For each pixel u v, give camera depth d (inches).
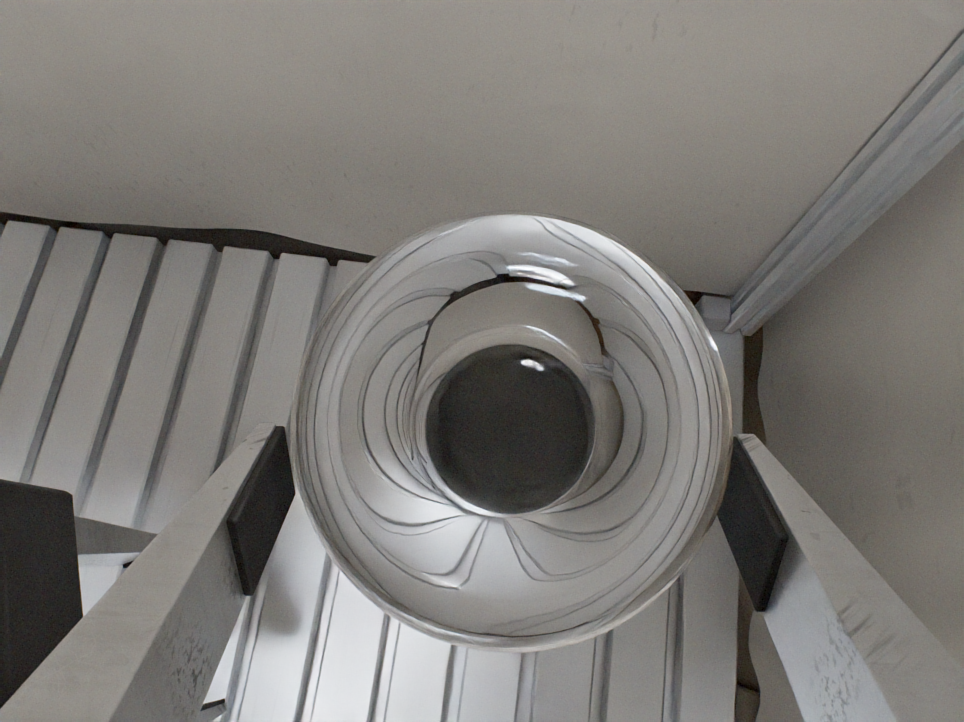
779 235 15.22
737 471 5.53
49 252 19.47
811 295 15.37
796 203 14.00
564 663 15.58
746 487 5.32
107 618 3.95
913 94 10.12
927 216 11.19
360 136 13.72
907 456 10.79
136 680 3.62
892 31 9.67
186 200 17.78
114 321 18.33
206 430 17.36
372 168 14.76
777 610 4.85
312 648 16.01
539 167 14.16
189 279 18.70
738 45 10.20
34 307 18.48
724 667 15.51
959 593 9.30
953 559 9.62
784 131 12.00
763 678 15.09
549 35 10.77
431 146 14.02
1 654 5.27
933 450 10.13
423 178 15.10
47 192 17.82
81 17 11.88
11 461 17.14
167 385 17.75
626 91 11.47
